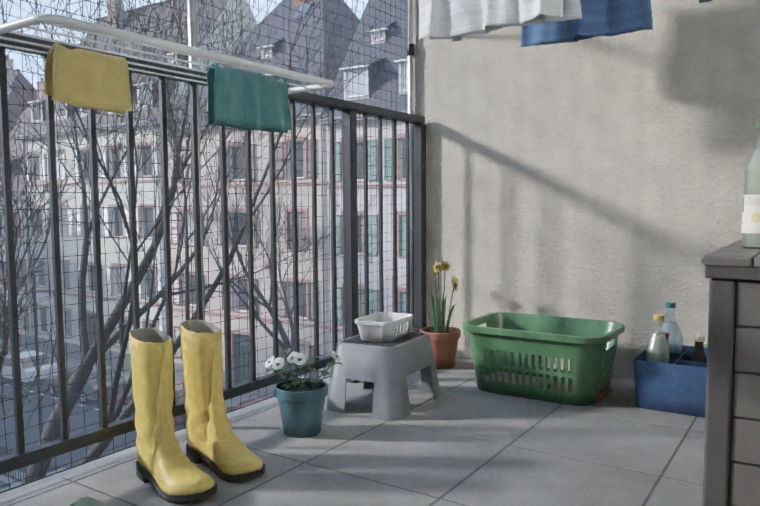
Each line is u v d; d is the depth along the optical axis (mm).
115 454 1833
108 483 1633
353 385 2501
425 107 2961
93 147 1640
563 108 2626
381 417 2100
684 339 2440
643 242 2496
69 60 1405
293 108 2246
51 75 1415
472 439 1919
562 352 2213
